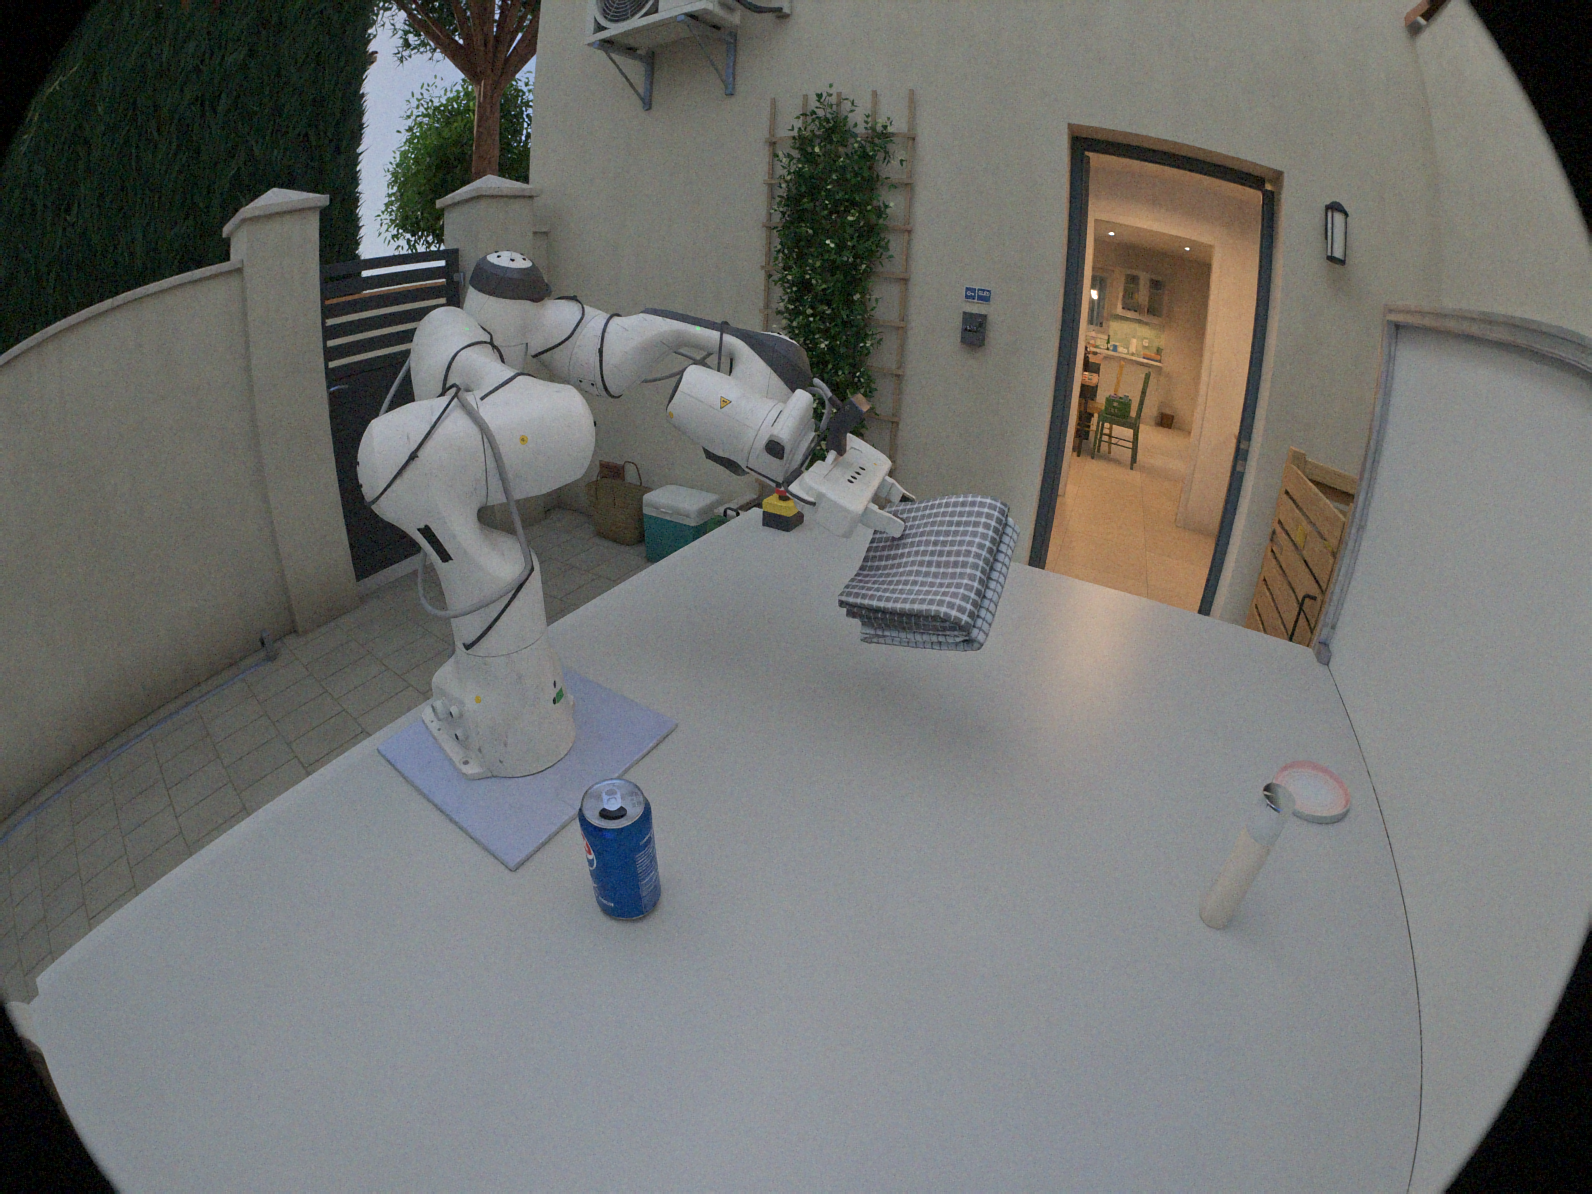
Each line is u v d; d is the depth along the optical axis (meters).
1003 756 0.760
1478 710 0.383
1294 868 0.539
